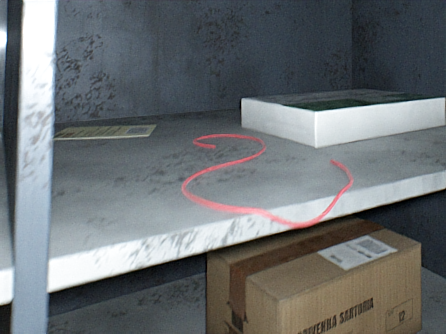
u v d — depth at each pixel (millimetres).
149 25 961
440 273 990
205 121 879
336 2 1239
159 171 530
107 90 910
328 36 1219
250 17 1093
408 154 615
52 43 312
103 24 911
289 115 701
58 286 312
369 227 873
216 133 759
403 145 671
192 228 366
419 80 1056
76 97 879
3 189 463
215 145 668
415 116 784
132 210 405
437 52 1015
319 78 1198
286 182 488
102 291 891
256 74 1096
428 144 678
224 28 1055
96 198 436
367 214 1187
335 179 500
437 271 996
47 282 305
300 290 651
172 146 661
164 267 958
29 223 300
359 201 461
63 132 758
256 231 397
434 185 523
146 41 956
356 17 1248
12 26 492
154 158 591
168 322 823
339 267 718
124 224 373
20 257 297
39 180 304
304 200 432
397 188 491
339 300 689
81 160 580
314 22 1196
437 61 1014
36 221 303
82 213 397
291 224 402
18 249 296
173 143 681
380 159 588
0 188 466
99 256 327
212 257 776
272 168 544
